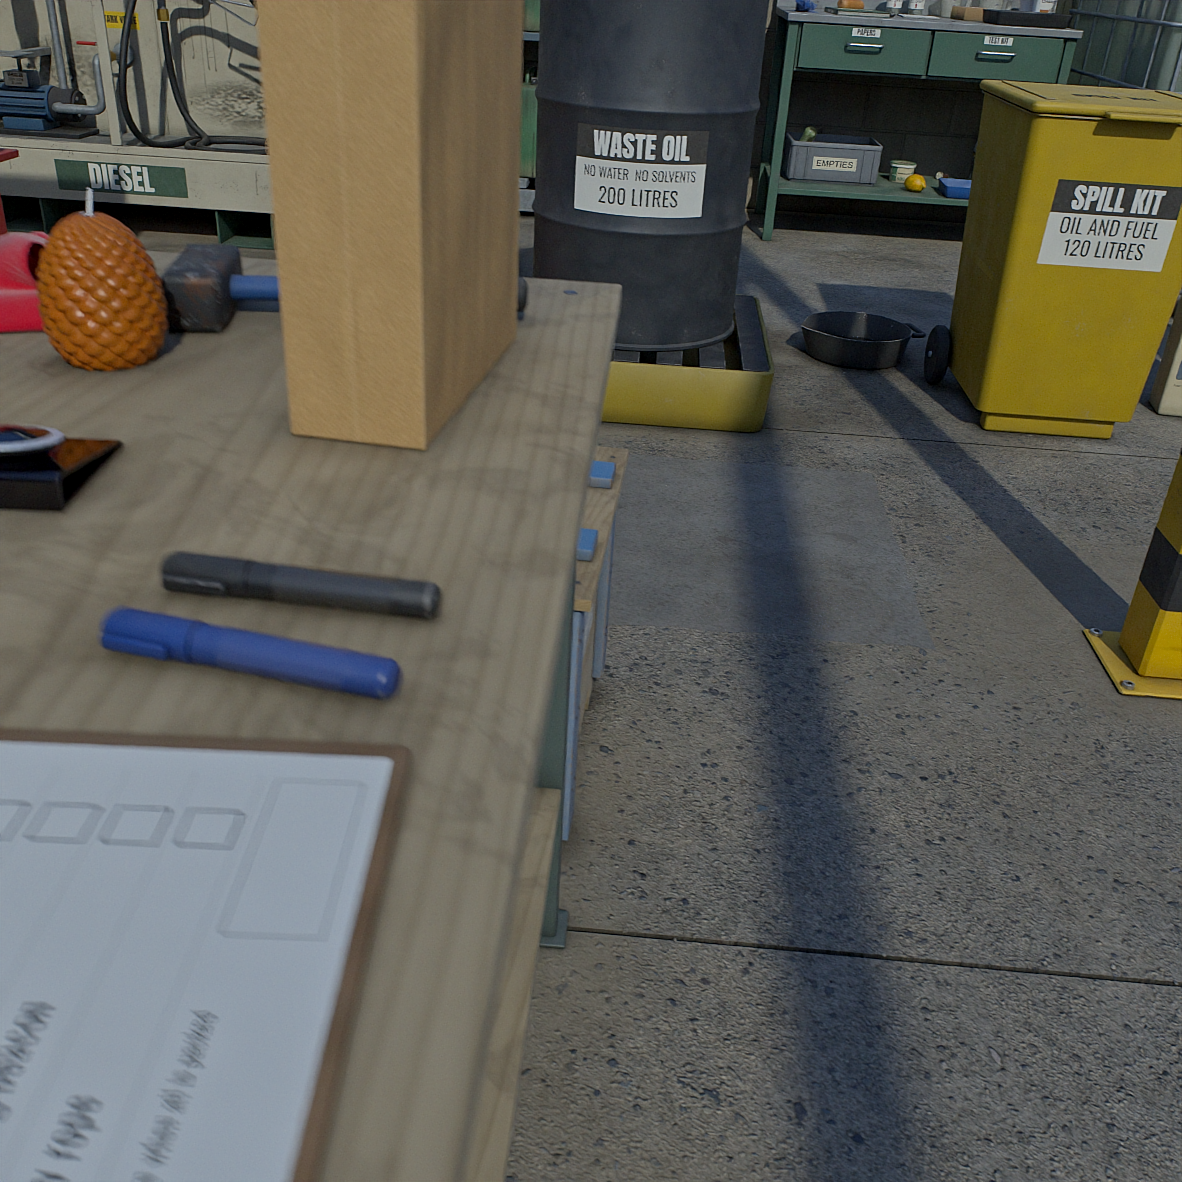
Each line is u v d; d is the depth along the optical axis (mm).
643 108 2648
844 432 2978
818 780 1701
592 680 1861
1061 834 1622
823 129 5390
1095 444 2998
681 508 2514
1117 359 2889
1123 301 2811
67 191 4294
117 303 752
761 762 1732
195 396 748
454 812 403
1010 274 2799
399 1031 321
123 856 370
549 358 856
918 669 1986
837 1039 1292
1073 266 2775
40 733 424
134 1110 291
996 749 1793
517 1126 1176
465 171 681
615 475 1623
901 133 5376
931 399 3245
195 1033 312
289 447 682
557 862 1335
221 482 634
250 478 640
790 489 2636
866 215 5564
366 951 342
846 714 1855
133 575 538
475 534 594
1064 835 1621
